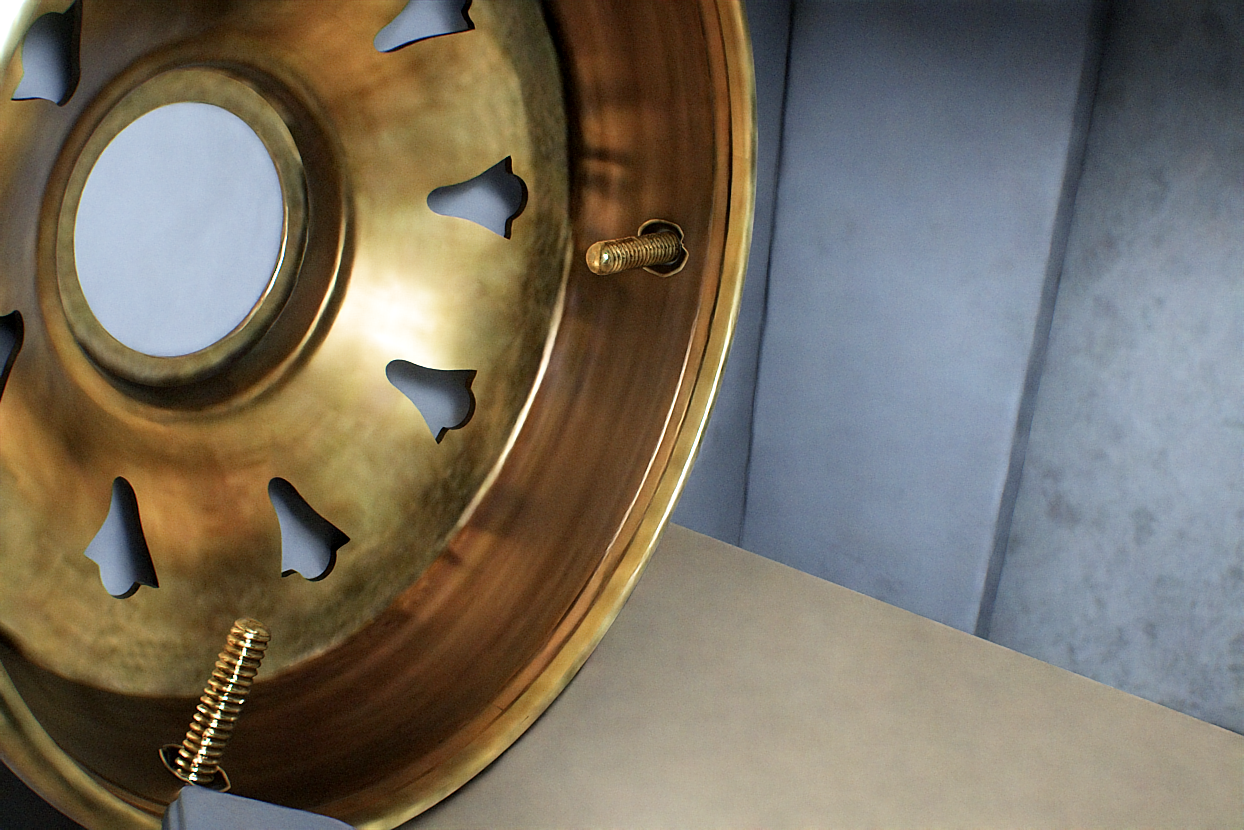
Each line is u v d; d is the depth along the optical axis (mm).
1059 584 271
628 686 176
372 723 137
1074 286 247
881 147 240
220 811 75
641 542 157
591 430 164
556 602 154
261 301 149
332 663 144
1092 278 245
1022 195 227
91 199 126
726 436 272
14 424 107
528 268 160
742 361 268
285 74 136
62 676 114
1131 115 230
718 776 160
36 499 109
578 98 156
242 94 137
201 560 130
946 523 259
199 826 72
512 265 158
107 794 92
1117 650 267
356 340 153
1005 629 282
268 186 146
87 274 128
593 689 175
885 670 177
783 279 263
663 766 162
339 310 153
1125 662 267
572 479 162
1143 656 264
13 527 106
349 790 126
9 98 96
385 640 149
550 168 157
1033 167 224
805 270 259
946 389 249
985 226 233
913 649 181
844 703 171
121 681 121
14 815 139
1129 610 263
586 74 153
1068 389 255
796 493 278
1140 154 232
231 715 114
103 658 118
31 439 109
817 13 239
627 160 158
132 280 133
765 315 268
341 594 146
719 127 150
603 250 147
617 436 163
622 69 150
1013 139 224
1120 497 256
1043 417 260
